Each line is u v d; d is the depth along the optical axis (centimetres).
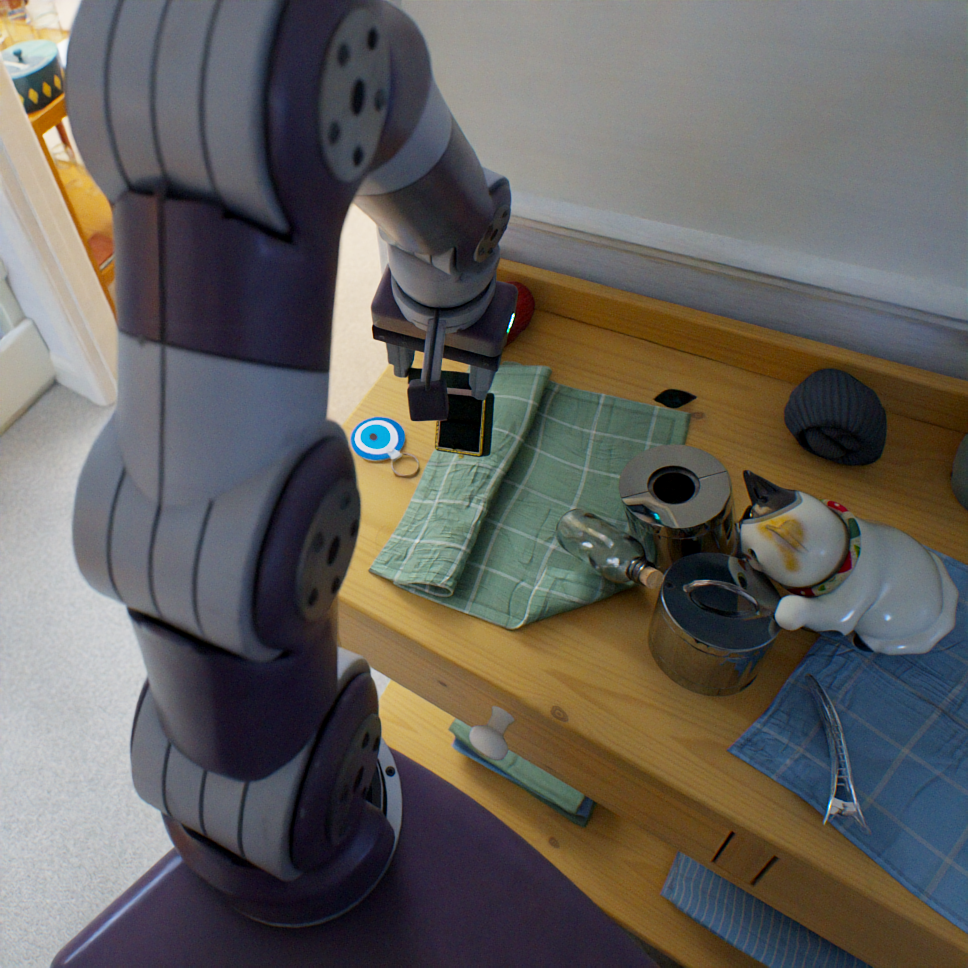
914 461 75.4
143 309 27.9
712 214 80.7
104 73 25.2
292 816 37.2
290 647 32.0
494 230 50.1
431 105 35.2
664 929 100.6
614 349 91.3
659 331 89.0
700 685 65.3
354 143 26.5
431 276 52.5
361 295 222.2
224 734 35.3
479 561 77.8
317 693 35.8
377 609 76.9
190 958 45.8
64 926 136.0
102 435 31.9
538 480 82.2
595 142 83.1
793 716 63.6
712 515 65.0
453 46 85.5
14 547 190.4
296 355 28.2
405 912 45.1
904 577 60.7
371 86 26.8
